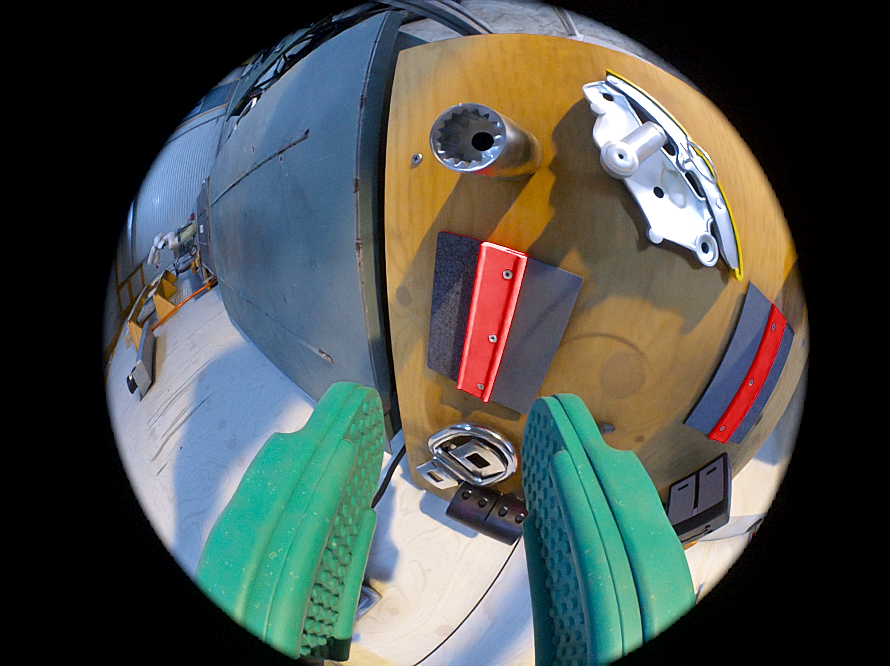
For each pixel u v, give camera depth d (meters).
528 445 0.064
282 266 0.242
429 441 0.226
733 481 0.167
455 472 0.230
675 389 0.109
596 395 0.141
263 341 0.426
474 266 0.138
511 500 0.221
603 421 0.146
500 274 0.129
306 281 0.226
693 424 0.104
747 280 0.054
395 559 0.262
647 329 0.107
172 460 0.230
